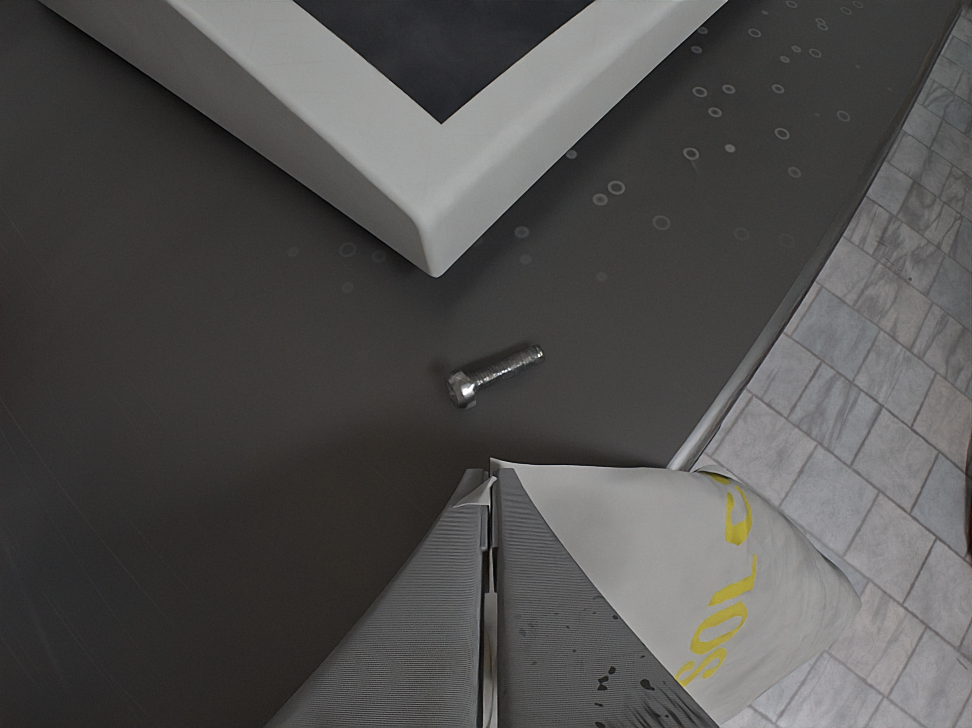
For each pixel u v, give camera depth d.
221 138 0.240
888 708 0.875
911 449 1.051
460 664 0.097
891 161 1.318
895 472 1.037
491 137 0.170
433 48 0.170
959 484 1.015
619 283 0.202
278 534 0.177
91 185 0.237
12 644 0.165
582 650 0.098
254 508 0.180
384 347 0.198
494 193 0.182
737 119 0.228
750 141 0.223
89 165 0.242
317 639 0.164
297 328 0.203
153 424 0.192
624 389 0.188
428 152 0.165
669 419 0.183
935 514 0.998
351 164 0.163
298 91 0.161
